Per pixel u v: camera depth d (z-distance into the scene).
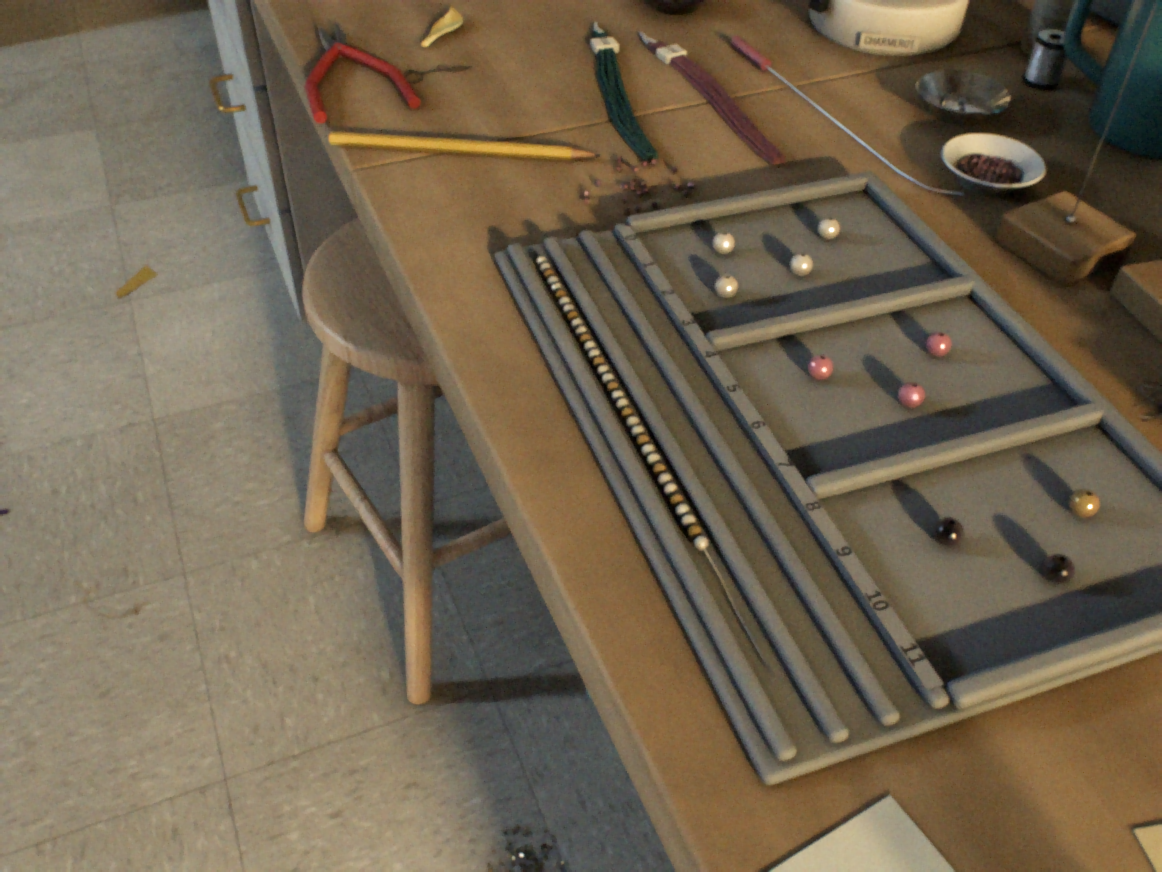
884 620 0.396
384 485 1.485
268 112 1.366
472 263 0.570
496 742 1.209
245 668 1.271
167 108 2.224
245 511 1.446
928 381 0.501
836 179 0.611
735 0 0.819
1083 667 0.388
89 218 1.933
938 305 0.542
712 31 0.779
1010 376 0.505
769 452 0.457
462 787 1.170
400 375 0.996
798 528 0.435
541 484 0.458
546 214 0.604
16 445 1.525
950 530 0.422
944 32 0.751
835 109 0.699
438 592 1.356
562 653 1.296
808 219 0.596
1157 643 0.399
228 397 1.605
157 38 2.455
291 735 1.210
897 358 0.512
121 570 1.371
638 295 0.543
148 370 1.644
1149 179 0.645
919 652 0.386
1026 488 0.453
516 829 1.138
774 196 0.598
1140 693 0.390
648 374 0.500
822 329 0.527
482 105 0.693
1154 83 0.632
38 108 2.215
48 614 1.320
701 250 0.572
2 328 1.708
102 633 1.302
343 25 0.774
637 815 1.151
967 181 0.621
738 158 0.652
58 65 2.352
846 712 0.375
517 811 1.152
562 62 0.739
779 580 0.416
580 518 0.444
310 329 1.722
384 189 0.620
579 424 0.482
